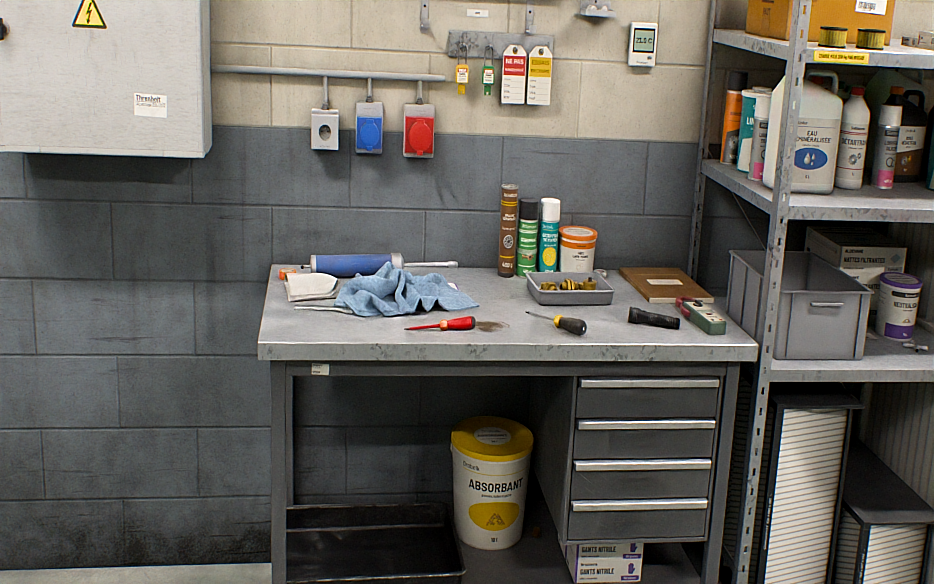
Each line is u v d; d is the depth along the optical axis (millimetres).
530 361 2703
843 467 3008
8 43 2699
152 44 2753
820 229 3323
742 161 3092
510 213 3121
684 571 3109
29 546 3245
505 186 3138
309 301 2844
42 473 3197
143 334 3144
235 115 3035
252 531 3347
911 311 3066
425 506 3243
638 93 3203
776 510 2948
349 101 3075
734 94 3154
